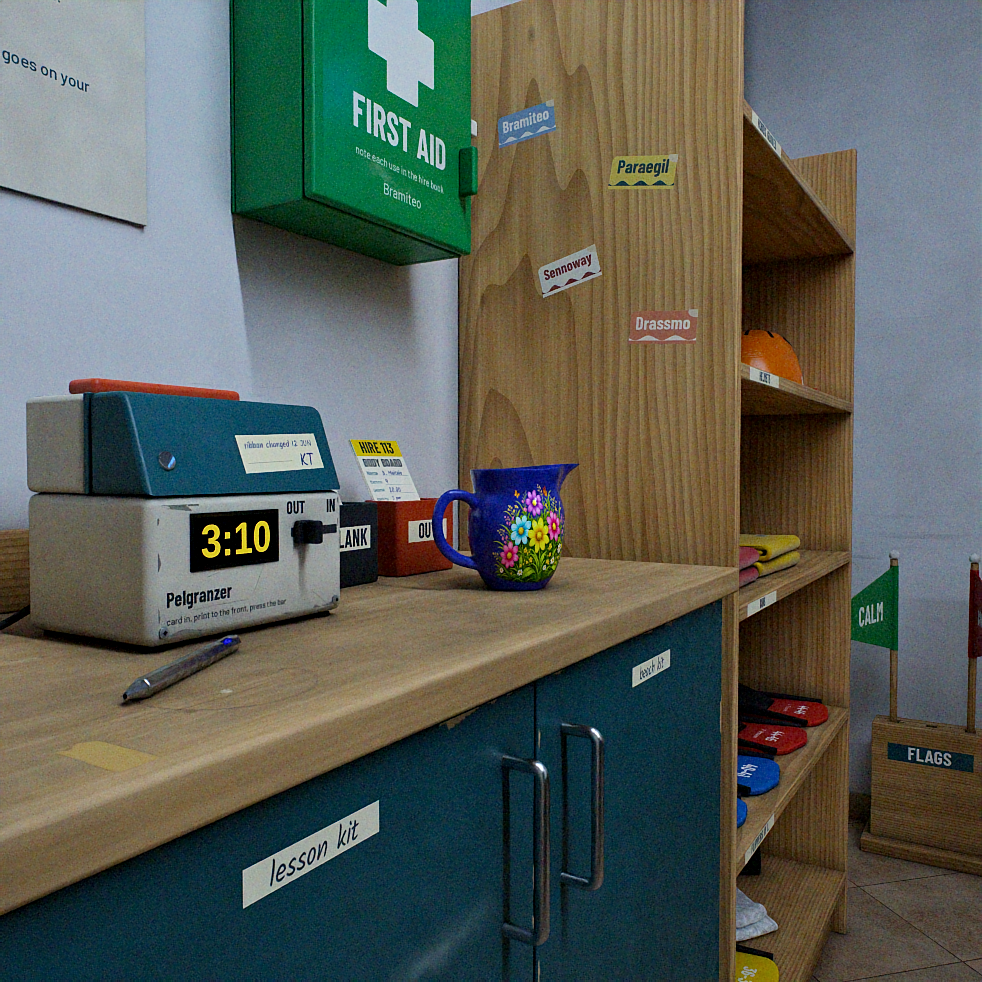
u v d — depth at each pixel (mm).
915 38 2393
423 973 530
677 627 912
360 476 1144
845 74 2488
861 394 2488
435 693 515
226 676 515
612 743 771
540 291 1257
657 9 1155
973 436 2345
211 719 428
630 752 807
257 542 644
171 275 886
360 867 477
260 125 924
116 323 833
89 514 596
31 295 762
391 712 479
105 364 824
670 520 1164
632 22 1174
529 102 1258
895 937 1890
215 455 623
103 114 813
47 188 767
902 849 2260
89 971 338
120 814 335
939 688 2404
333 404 1097
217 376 939
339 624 683
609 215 1198
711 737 1020
